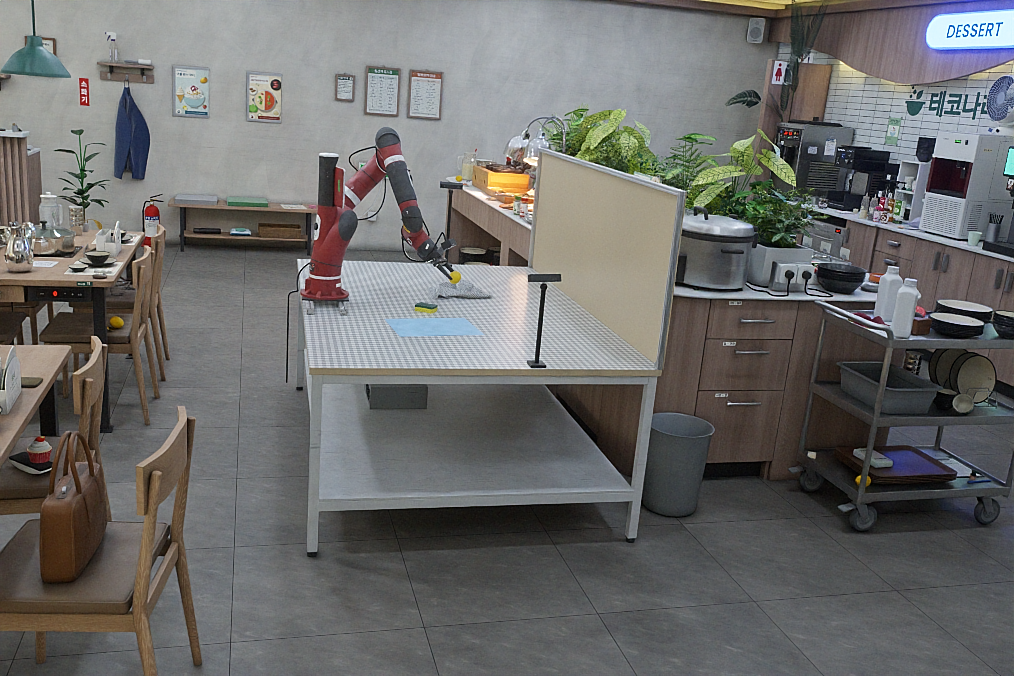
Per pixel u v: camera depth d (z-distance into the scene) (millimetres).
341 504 3311
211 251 8560
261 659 2741
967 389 4058
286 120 8728
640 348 3664
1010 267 5989
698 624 3120
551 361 3445
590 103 9448
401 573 3282
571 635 2995
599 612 3142
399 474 3546
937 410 3952
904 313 3711
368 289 4350
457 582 3254
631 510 3610
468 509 3819
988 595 3477
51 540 2199
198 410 4648
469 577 3294
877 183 8003
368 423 4038
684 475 3838
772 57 9826
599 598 3229
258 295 7072
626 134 6299
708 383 4140
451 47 8937
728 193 4837
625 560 3509
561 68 9272
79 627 2212
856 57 8325
